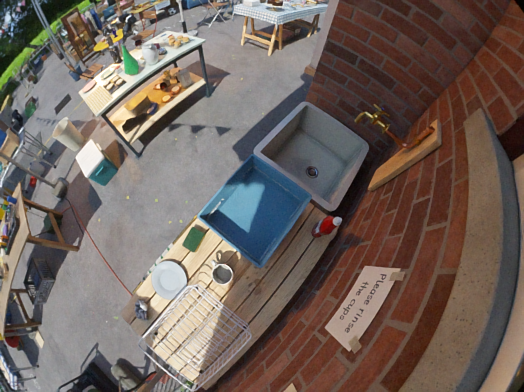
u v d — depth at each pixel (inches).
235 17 118.71
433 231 11.36
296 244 31.16
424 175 17.06
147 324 24.72
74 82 88.55
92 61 97.95
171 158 68.87
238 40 101.47
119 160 67.44
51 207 57.48
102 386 31.50
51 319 39.91
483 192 6.02
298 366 14.24
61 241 45.97
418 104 25.03
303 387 11.01
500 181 4.77
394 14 15.28
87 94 42.77
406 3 12.18
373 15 17.94
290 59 95.69
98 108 40.29
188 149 70.53
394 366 6.38
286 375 14.25
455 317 4.27
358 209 33.14
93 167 52.84
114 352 42.36
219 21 114.51
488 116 7.69
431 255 10.16
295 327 22.05
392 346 7.84
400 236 15.81
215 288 28.02
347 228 32.56
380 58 23.93
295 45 103.21
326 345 13.88
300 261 30.26
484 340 2.12
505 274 3.02
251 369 20.90
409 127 29.71
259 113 78.41
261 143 36.23
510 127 4.78
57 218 54.18
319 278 28.23
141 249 57.07
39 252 49.40
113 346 43.24
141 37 75.90
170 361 22.78
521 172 4.39
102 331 44.58
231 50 96.13
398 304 10.30
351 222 32.28
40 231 52.77
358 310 13.93
